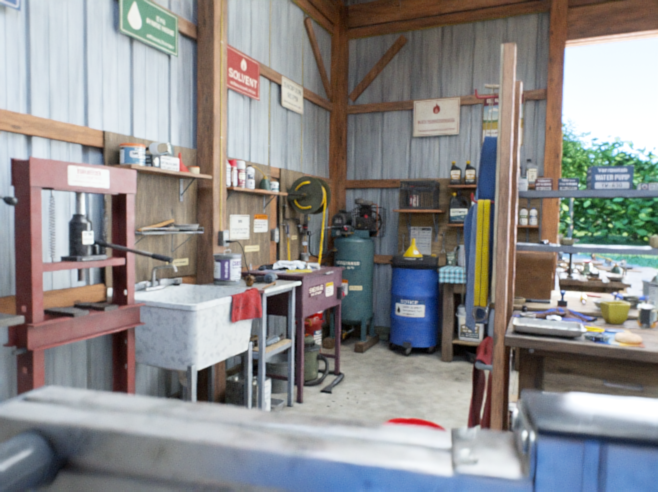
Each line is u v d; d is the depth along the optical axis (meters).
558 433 0.179
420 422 2.827
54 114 2.335
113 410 0.249
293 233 4.491
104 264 2.170
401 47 5.090
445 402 3.490
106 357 2.670
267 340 3.125
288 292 3.419
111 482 0.224
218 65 3.188
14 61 2.152
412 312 4.600
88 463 0.235
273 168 4.154
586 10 4.269
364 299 4.872
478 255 1.888
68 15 2.383
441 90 4.968
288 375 3.344
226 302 2.612
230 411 0.245
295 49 4.513
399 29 5.067
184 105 3.166
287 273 3.508
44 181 1.880
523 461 0.193
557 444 0.179
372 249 4.925
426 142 5.044
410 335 4.616
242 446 0.208
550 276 2.560
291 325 3.318
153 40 2.844
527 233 4.563
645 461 0.173
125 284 2.341
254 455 0.207
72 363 2.477
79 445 0.227
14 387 2.207
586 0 4.378
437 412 3.304
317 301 3.601
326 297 3.749
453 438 0.214
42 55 2.269
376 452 0.204
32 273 1.857
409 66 5.089
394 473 0.194
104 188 2.137
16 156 2.176
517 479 0.183
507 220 1.819
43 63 2.275
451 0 4.846
